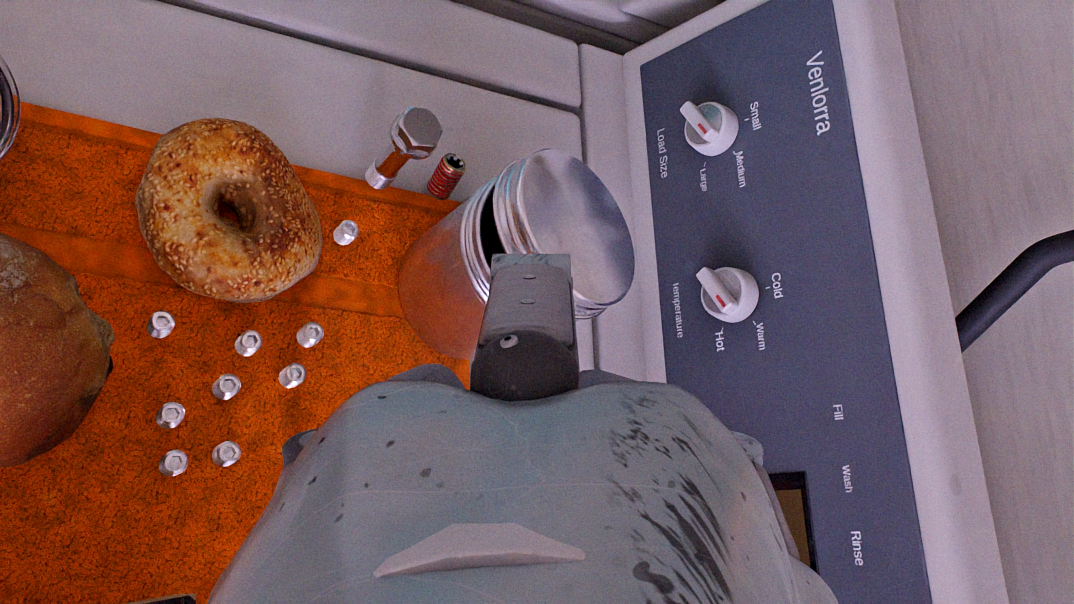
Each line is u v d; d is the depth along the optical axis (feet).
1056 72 1.740
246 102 1.447
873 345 1.424
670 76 1.866
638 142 1.907
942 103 1.966
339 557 0.265
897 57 1.613
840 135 1.540
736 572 0.263
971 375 1.826
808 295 1.528
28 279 1.051
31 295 1.043
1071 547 1.610
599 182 1.377
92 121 1.287
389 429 0.305
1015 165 1.794
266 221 1.288
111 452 1.180
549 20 2.050
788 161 1.609
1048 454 1.667
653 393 0.325
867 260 1.459
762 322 1.586
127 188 1.289
